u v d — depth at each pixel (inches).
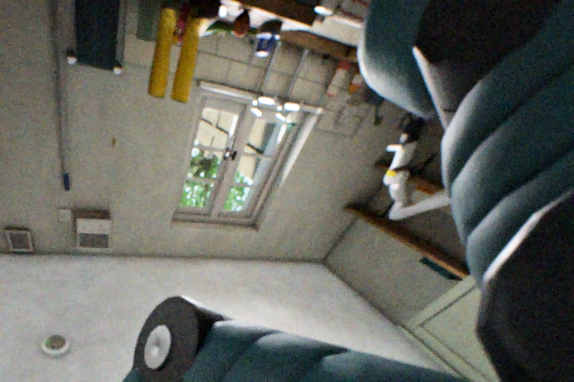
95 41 46.22
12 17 44.18
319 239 96.92
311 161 73.85
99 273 75.29
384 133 72.16
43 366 51.12
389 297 84.44
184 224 82.61
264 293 82.63
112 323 62.33
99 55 47.64
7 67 48.35
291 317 76.16
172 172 68.32
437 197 58.59
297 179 77.08
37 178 62.93
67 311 62.58
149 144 62.43
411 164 76.90
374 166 79.09
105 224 71.02
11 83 50.01
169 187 71.08
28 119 54.46
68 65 49.78
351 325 78.47
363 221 90.46
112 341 58.47
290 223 88.64
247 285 84.22
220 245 89.50
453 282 69.99
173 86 42.97
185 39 38.80
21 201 66.04
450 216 69.73
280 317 75.26
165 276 79.90
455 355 62.25
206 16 34.56
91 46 46.35
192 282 80.11
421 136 74.35
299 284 90.32
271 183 80.62
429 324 66.69
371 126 70.01
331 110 64.87
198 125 65.79
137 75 52.85
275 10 34.68
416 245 71.01
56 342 53.34
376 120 64.26
